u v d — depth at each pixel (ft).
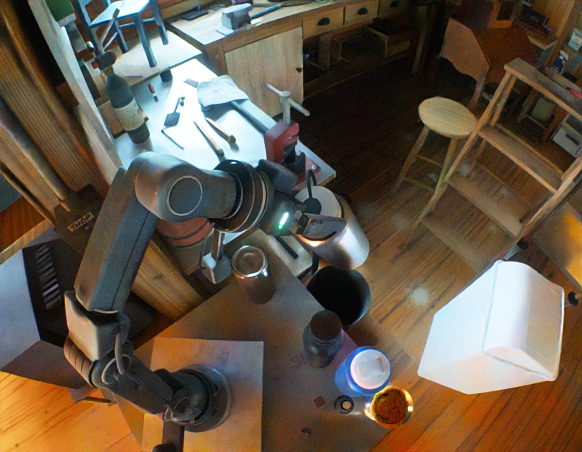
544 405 3.842
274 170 0.973
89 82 2.297
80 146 1.044
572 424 3.557
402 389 1.692
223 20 4.359
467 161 6.780
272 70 5.554
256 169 0.948
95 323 0.734
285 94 2.113
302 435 1.919
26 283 1.956
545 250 4.624
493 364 2.726
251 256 1.954
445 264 5.368
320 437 1.908
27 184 0.960
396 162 6.753
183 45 4.530
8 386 4.035
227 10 4.026
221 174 0.849
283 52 5.399
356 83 8.524
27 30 0.870
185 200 0.708
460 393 4.143
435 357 3.882
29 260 2.117
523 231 3.647
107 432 3.847
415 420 3.985
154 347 2.222
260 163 1.006
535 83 2.809
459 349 3.195
